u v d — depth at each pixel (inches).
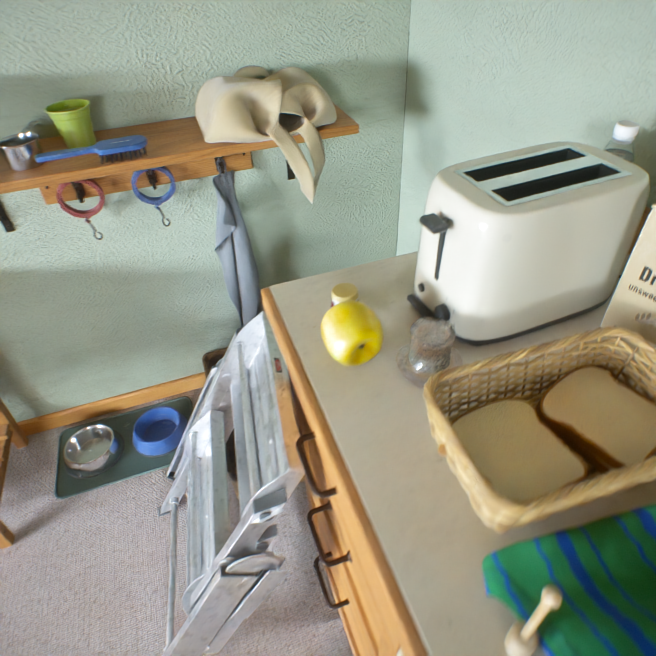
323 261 65.37
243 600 34.72
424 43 48.53
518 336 25.23
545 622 14.99
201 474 49.16
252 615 48.27
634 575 16.01
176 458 53.33
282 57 48.10
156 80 45.64
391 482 19.57
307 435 27.87
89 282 55.95
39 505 58.13
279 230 60.10
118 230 53.33
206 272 60.31
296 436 30.71
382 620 24.00
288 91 42.30
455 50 43.99
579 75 32.00
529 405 20.54
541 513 17.23
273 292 29.39
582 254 23.10
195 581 35.92
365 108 54.18
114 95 45.27
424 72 49.88
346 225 63.01
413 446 20.81
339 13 47.39
